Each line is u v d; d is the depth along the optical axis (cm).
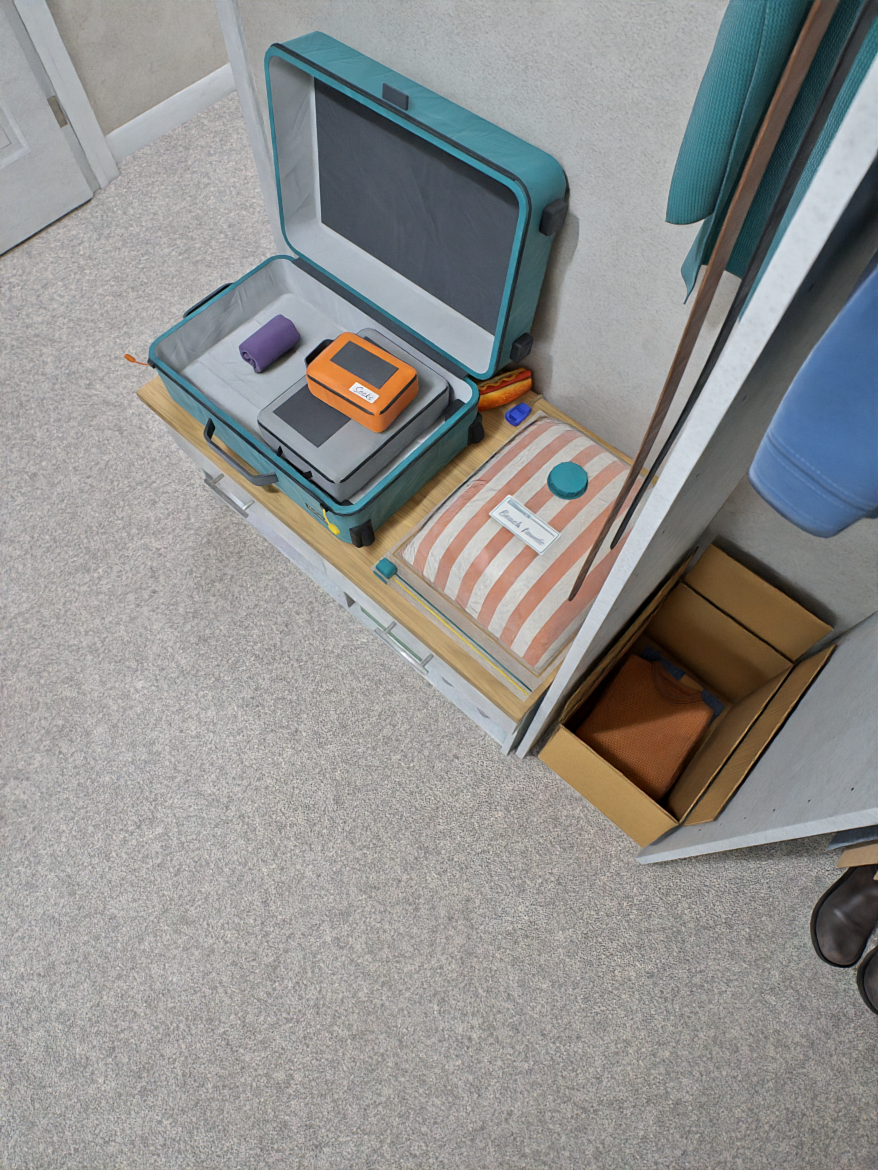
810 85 69.6
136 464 191.4
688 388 113.3
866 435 35.9
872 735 79.7
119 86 231.2
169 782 155.6
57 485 188.9
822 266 37.4
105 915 144.4
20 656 168.4
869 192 34.0
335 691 164.0
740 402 47.7
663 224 95.5
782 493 42.9
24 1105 130.7
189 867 148.2
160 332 211.6
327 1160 126.9
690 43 77.2
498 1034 135.0
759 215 84.1
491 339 129.0
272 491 131.1
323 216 138.5
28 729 160.9
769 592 128.4
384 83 101.4
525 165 96.9
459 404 130.2
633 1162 126.3
